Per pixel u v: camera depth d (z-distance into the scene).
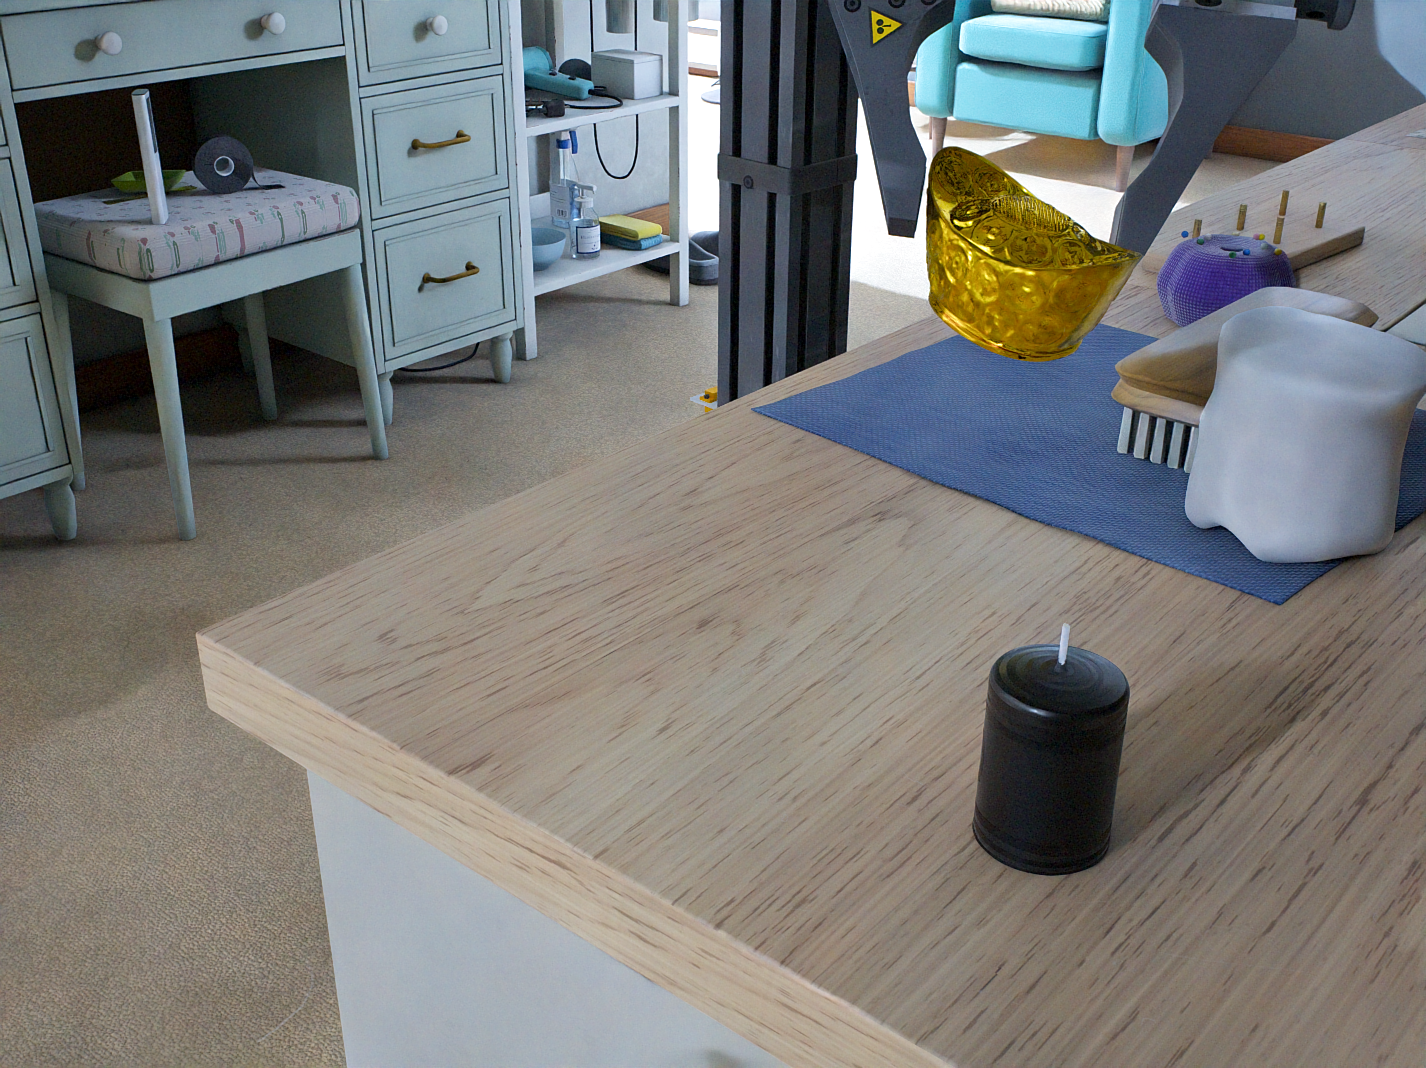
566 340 3.050
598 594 0.522
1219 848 0.399
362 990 0.541
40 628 2.000
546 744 0.441
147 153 2.057
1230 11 0.465
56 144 2.486
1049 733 0.370
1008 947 0.365
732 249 0.961
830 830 0.405
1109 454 0.632
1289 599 0.522
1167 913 0.376
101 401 2.699
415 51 2.429
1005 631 0.501
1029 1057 0.333
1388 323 0.794
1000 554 0.552
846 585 0.529
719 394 1.010
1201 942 0.367
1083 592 0.526
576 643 0.492
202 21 2.134
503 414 2.690
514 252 2.722
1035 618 0.509
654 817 0.410
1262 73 0.463
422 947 0.501
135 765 1.722
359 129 2.390
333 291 2.562
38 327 2.080
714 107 5.274
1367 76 4.324
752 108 0.910
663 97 3.043
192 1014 1.375
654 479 0.609
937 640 0.496
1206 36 0.466
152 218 2.097
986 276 0.460
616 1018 0.439
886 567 0.542
